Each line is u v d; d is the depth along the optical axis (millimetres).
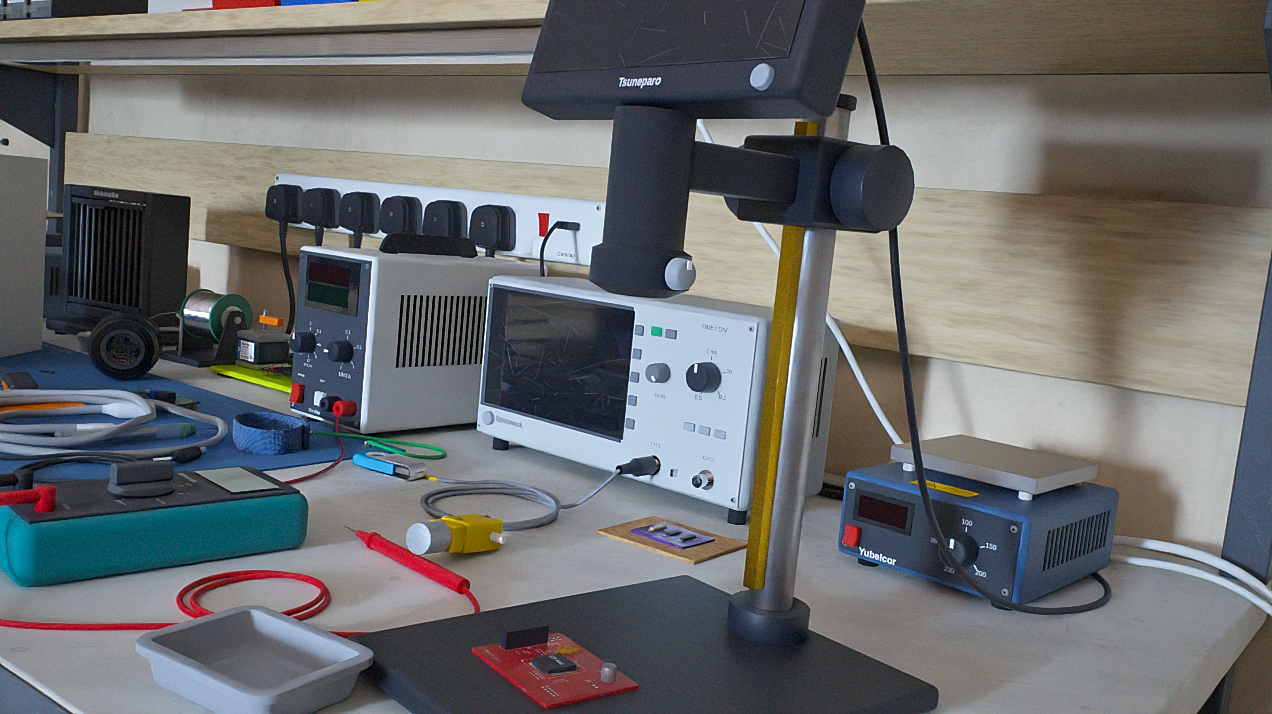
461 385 1024
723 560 713
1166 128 852
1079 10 630
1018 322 884
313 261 980
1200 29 651
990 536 661
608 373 862
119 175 1715
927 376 974
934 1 641
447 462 907
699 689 473
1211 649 640
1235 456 831
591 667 480
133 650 496
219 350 1266
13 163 1161
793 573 540
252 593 577
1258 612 766
